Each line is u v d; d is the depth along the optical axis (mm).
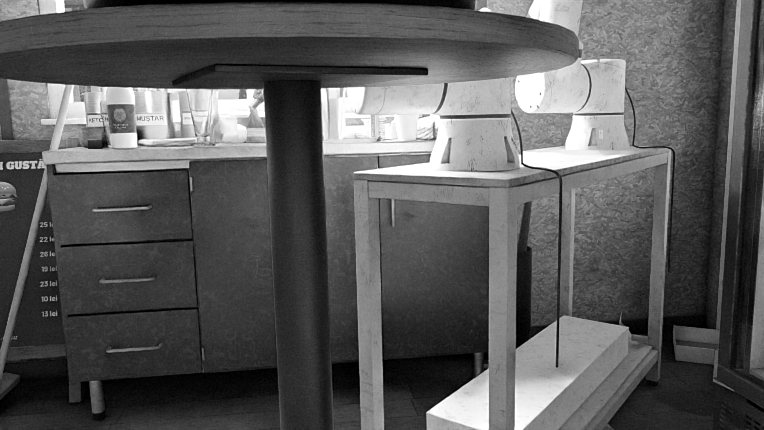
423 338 2104
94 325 1944
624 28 2508
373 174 1291
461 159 1285
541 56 582
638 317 2713
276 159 724
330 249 2013
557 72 1836
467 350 2133
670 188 2642
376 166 1993
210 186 1929
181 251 1947
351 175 1986
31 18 442
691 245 2697
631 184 2614
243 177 1939
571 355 1845
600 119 1939
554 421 1578
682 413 1991
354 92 1272
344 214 2002
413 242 2048
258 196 1955
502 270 1136
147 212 1914
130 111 1877
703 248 2707
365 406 1397
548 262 2615
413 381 2282
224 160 1929
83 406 2139
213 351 2009
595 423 1660
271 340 2031
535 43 510
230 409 2092
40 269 2181
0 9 2181
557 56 585
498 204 1122
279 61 572
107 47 442
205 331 1996
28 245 1969
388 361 2476
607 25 2496
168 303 1966
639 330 2716
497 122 1293
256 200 1956
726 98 2564
